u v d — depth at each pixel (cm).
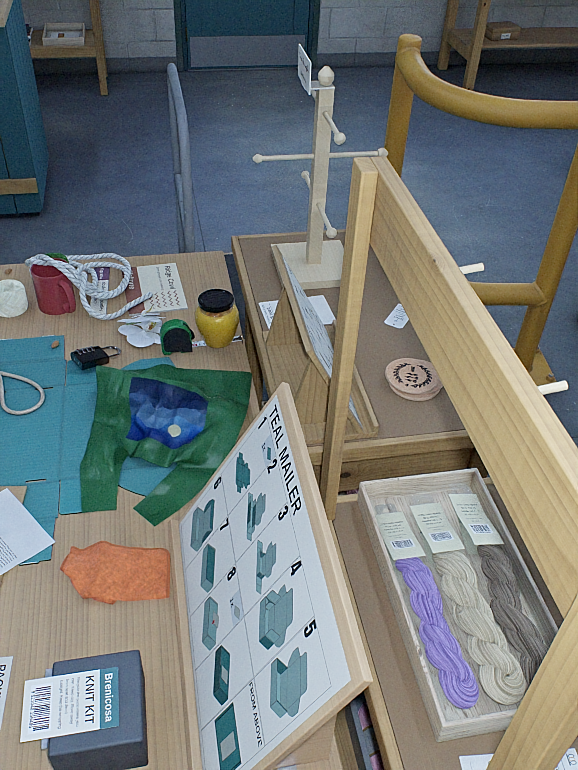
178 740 95.5
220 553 103.3
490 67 560.5
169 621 108.2
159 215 371.3
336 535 116.2
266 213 377.2
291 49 531.7
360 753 135.0
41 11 486.6
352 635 74.6
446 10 529.8
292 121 467.7
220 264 180.8
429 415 137.5
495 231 372.6
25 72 351.6
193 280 175.1
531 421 51.5
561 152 448.3
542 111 219.0
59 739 87.8
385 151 157.1
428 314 69.1
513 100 220.0
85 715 89.9
